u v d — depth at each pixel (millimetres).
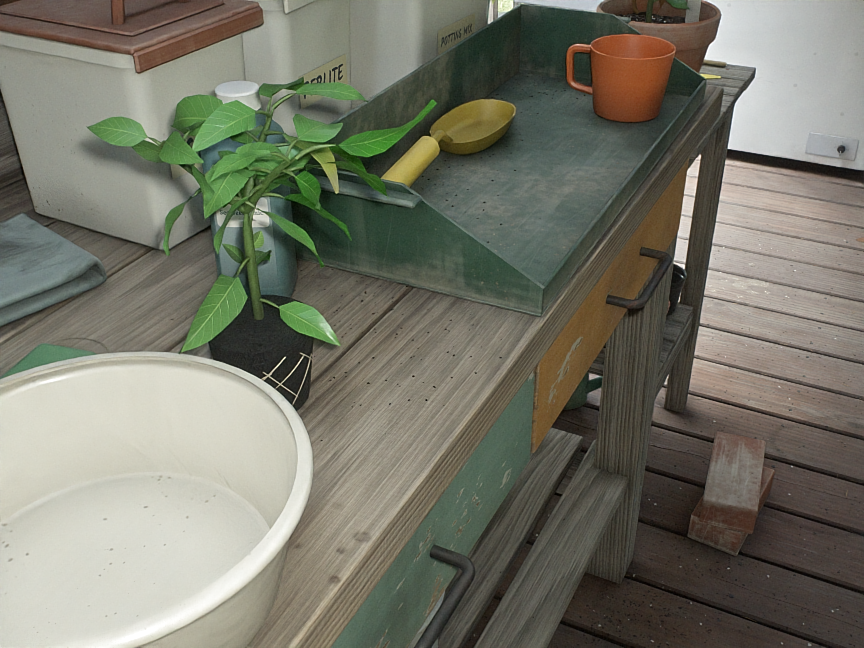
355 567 578
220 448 620
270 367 659
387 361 756
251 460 604
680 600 1663
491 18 3418
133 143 573
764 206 2964
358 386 728
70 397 614
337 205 845
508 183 1026
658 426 2075
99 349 775
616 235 955
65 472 625
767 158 3276
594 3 3297
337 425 689
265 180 590
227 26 871
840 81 2980
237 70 920
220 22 864
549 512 1849
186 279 868
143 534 592
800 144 3125
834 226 2846
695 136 1192
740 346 2320
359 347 773
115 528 597
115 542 587
